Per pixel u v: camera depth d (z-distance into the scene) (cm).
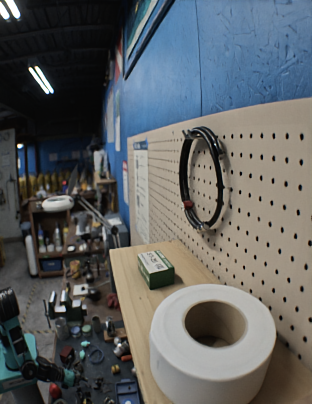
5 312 61.7
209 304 27.5
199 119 46.6
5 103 378.4
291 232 24.1
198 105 51.4
